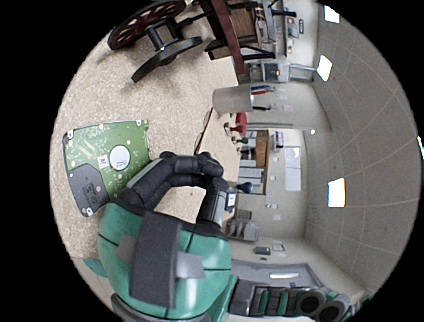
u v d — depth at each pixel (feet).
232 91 0.728
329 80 4.628
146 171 0.203
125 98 0.188
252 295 0.654
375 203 1.997
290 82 8.522
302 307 0.307
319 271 3.244
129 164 0.246
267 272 4.604
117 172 0.203
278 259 5.681
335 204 5.585
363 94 1.998
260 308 0.510
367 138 2.655
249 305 0.542
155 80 0.278
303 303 0.342
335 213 5.362
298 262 4.839
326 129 6.392
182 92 0.458
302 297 0.411
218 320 0.330
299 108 7.403
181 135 0.520
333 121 5.803
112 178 0.185
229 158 1.361
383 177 1.672
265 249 7.003
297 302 0.394
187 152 0.585
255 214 11.898
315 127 6.654
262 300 0.597
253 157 13.852
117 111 0.176
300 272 4.028
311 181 10.534
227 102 0.776
